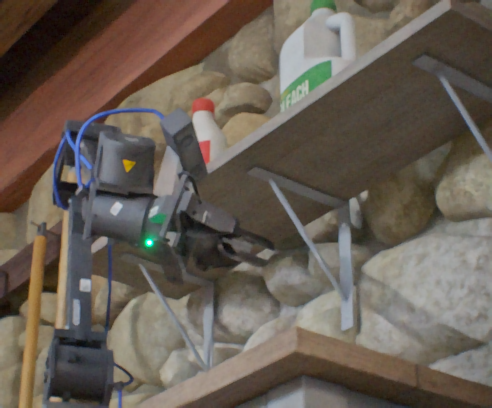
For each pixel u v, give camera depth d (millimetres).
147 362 2344
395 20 2019
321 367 1176
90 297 1762
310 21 1923
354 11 2223
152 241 1372
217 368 1234
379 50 1613
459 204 1785
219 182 1890
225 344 2234
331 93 1684
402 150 1810
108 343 2582
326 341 1169
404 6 2016
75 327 1712
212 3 2500
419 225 1894
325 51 1908
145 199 1423
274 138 1783
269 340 1179
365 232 2010
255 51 2372
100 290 2548
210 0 2511
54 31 3214
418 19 1565
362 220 2025
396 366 1214
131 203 1423
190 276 2160
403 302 1783
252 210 1965
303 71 1868
